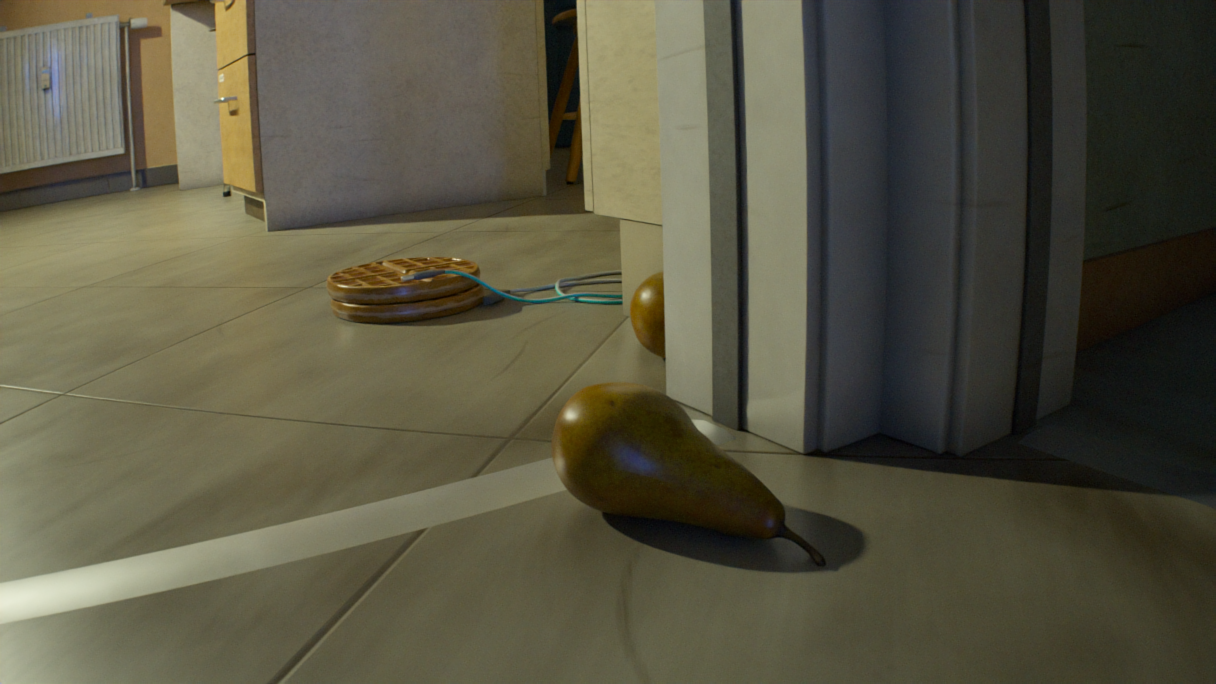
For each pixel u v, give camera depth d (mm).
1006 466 520
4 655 332
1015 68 503
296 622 386
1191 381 640
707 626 381
